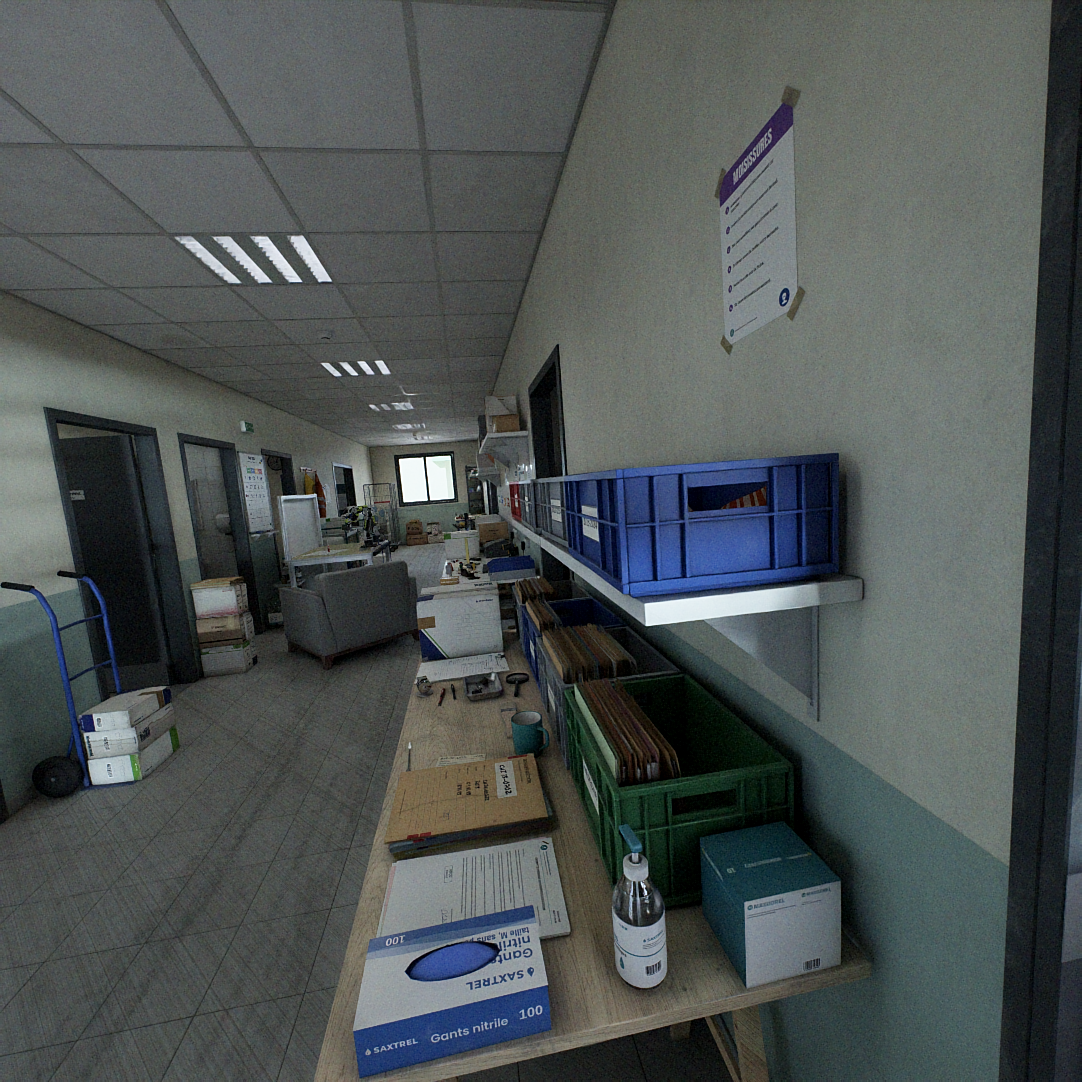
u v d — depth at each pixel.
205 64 1.421
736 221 0.882
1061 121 0.407
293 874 1.953
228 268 2.653
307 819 2.281
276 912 1.779
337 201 2.129
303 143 1.767
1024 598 0.468
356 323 3.656
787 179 0.745
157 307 3.097
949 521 0.546
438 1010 0.613
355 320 3.592
